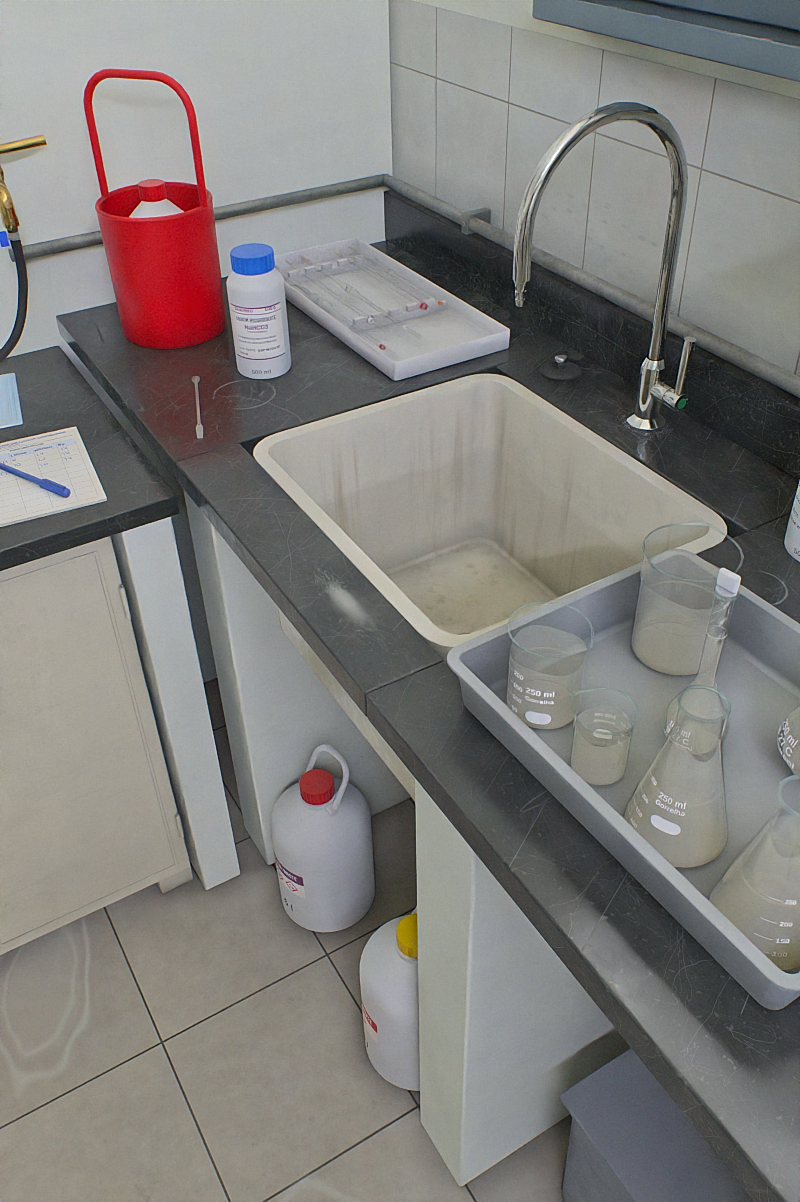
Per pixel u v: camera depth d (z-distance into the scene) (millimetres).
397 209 1836
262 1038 1634
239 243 1772
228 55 1596
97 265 1666
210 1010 1674
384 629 1034
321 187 1754
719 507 1193
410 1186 1457
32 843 1592
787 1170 626
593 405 1393
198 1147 1505
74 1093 1572
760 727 912
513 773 881
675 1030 698
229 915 1814
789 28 1052
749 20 1089
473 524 1613
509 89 1487
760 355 1246
